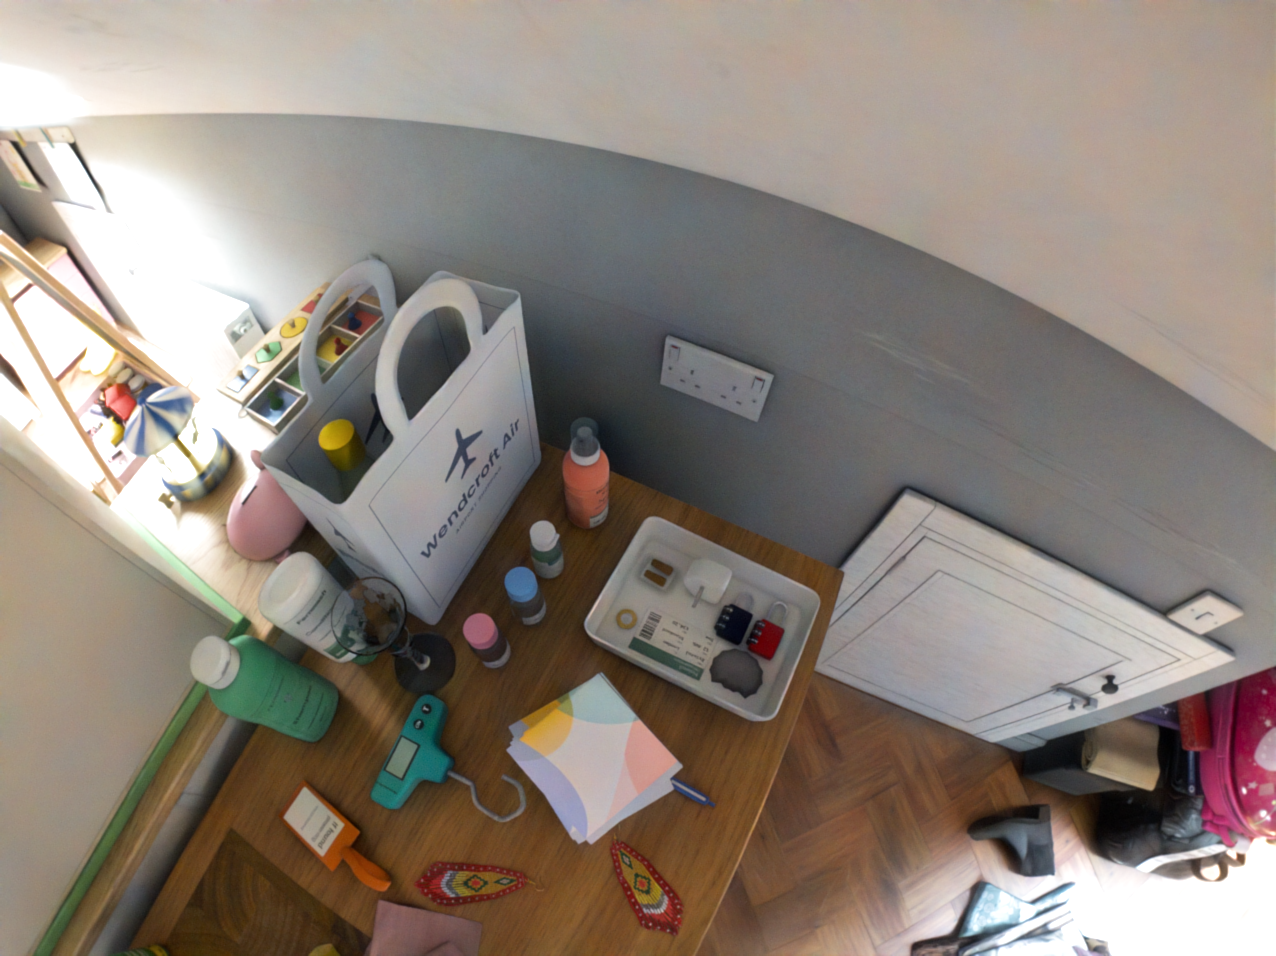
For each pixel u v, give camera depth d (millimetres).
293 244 902
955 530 712
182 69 385
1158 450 459
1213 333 230
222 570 571
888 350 568
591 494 600
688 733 551
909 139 227
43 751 305
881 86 184
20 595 270
